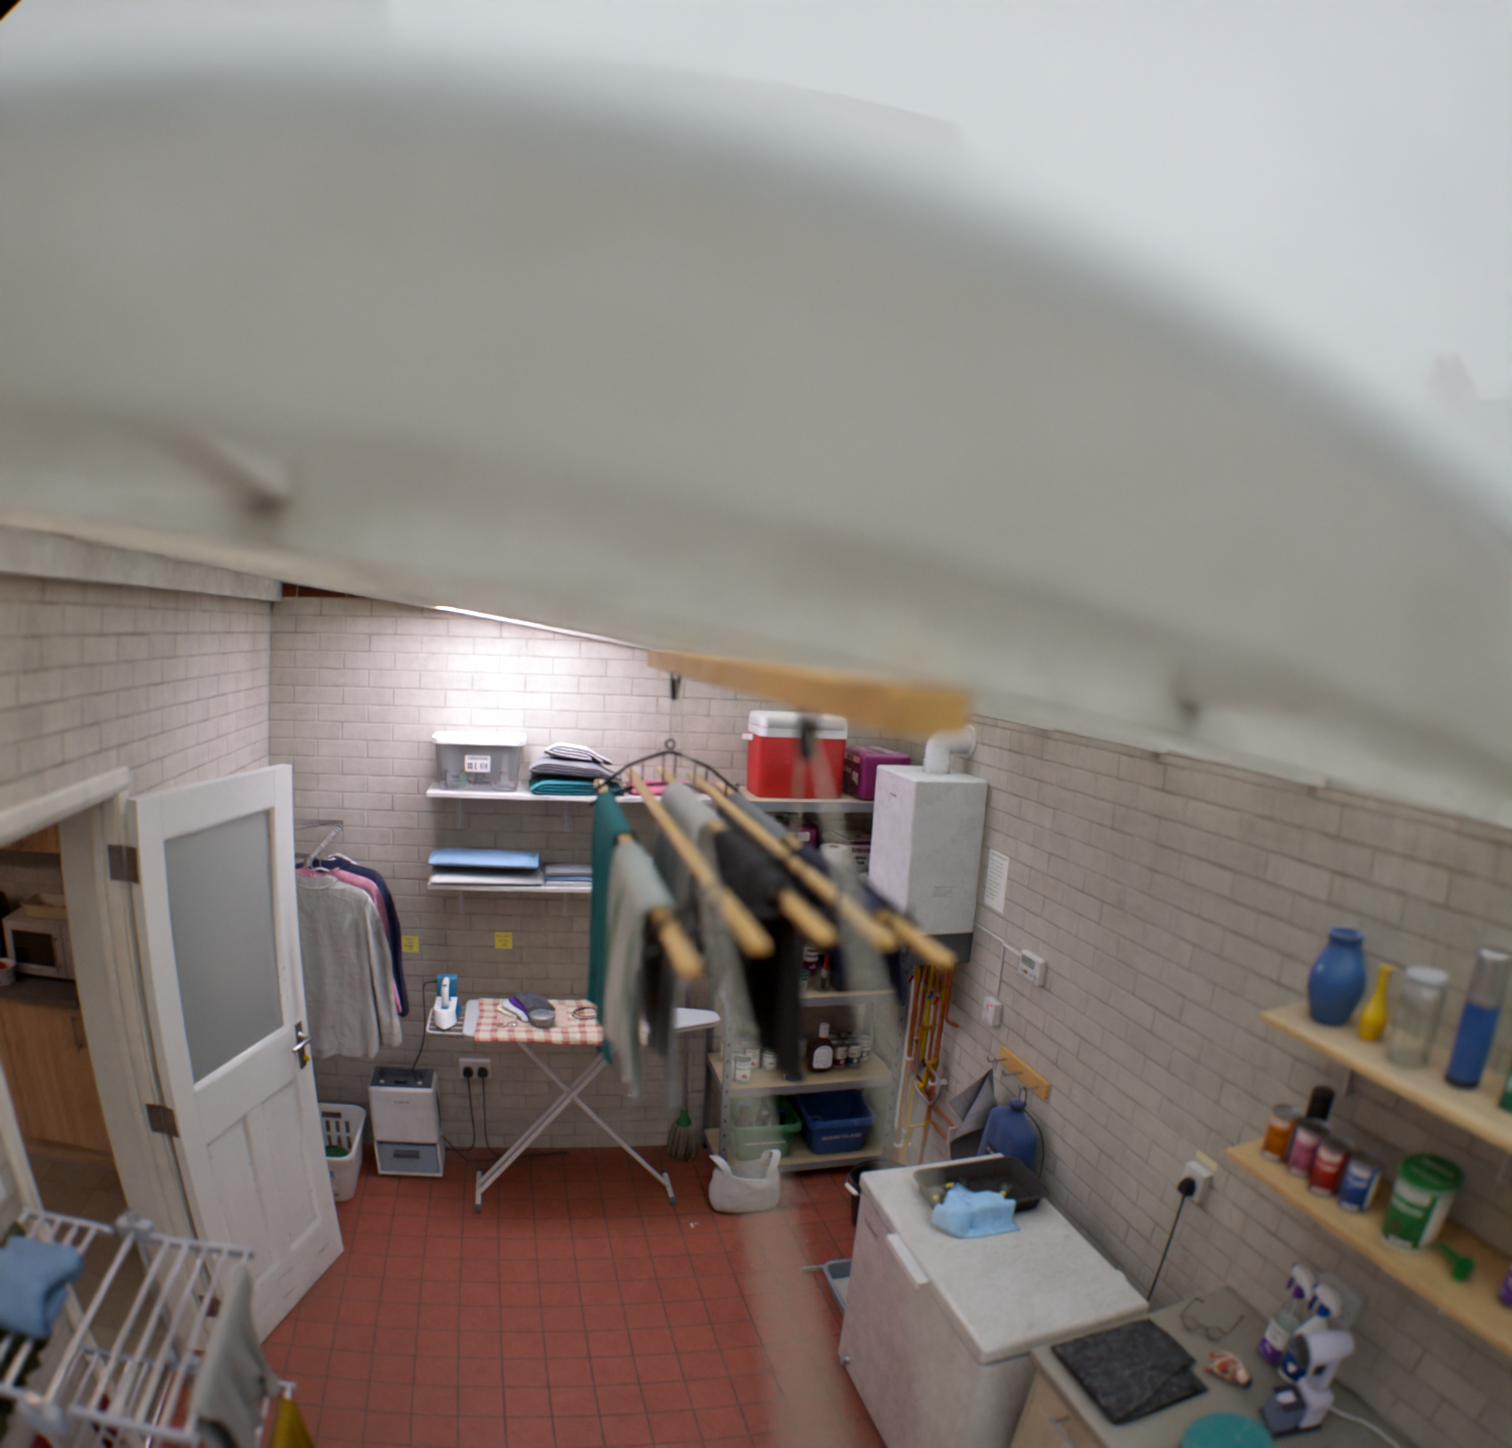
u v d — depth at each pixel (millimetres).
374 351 186
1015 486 227
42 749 1612
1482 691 288
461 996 3936
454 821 3845
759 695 1307
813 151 186
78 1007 2927
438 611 3725
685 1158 4143
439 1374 2439
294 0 126
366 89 167
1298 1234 1690
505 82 166
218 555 1255
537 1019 3498
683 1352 2741
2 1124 1261
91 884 2031
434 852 3683
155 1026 2101
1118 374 231
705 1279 3197
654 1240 3440
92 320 165
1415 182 122
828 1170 4101
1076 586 234
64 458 662
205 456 198
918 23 129
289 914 2810
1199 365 237
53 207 155
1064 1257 2163
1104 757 2704
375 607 3656
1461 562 277
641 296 199
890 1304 2346
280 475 220
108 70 138
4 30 106
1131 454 234
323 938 3168
